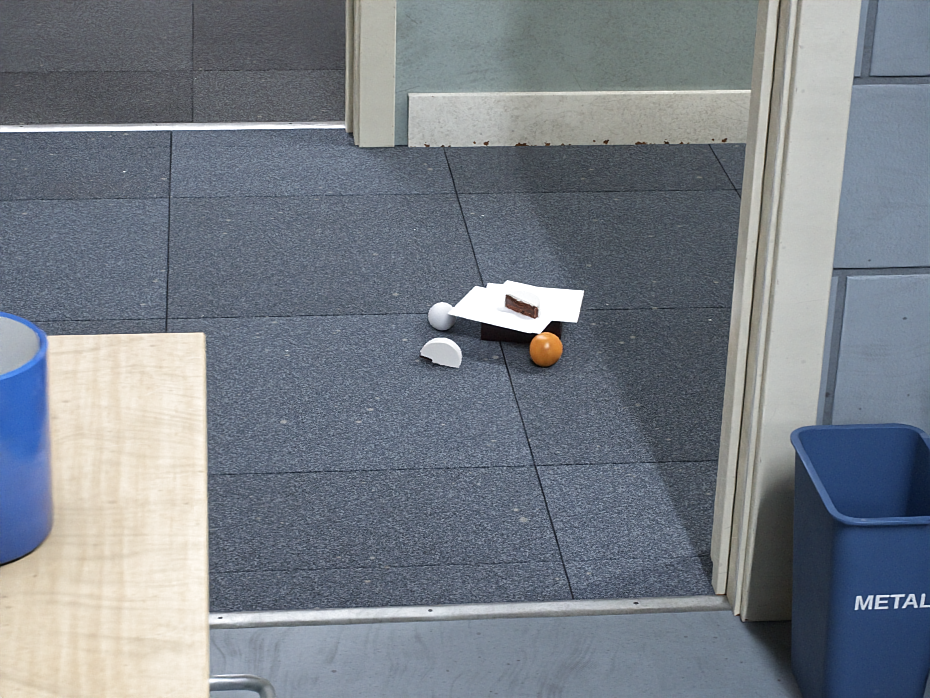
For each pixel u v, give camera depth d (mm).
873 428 2473
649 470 2995
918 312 2515
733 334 2587
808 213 2433
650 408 3162
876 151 2424
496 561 2769
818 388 2530
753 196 2485
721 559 2688
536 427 3100
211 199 3838
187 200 3831
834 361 2534
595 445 3056
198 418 1147
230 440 3039
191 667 941
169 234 3693
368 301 3470
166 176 3931
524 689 2517
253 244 3663
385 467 2982
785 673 2561
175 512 1059
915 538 2304
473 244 3689
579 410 3151
